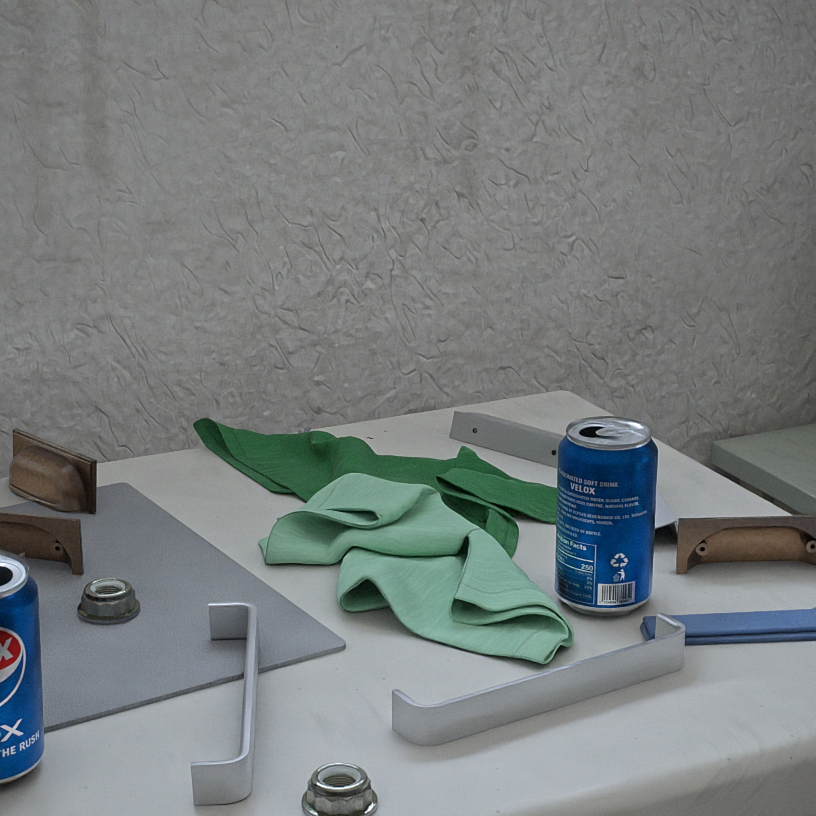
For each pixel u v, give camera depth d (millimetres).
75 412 1588
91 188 1537
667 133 1764
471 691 1125
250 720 1037
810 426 1919
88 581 1269
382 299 1684
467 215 1697
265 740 1069
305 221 1629
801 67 1809
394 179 1654
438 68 1641
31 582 999
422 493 1362
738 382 1888
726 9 1752
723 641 1184
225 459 1498
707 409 1881
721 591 1260
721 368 1873
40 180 1516
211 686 1131
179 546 1326
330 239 1644
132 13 1509
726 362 1874
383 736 1073
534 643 1163
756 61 1784
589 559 1204
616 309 1797
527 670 1151
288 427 1681
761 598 1250
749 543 1302
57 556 1298
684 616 1205
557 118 1708
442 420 1590
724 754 1054
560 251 1751
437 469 1460
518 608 1192
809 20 1797
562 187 1732
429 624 1204
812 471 1797
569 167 1729
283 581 1277
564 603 1243
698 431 1884
